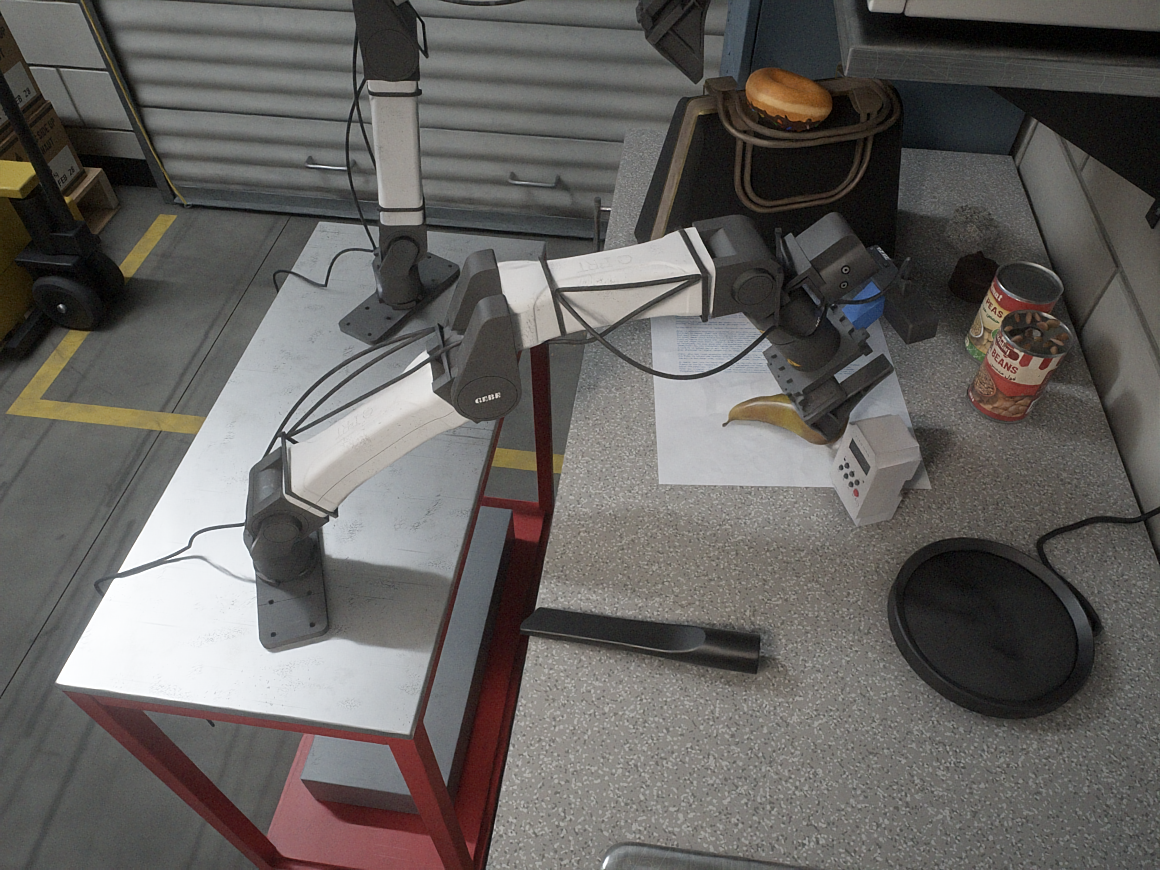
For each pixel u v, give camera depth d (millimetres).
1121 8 722
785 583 840
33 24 2496
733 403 997
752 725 747
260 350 1165
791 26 1258
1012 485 921
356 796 1391
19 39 2538
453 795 1418
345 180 2676
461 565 975
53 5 2443
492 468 2096
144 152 2677
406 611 906
